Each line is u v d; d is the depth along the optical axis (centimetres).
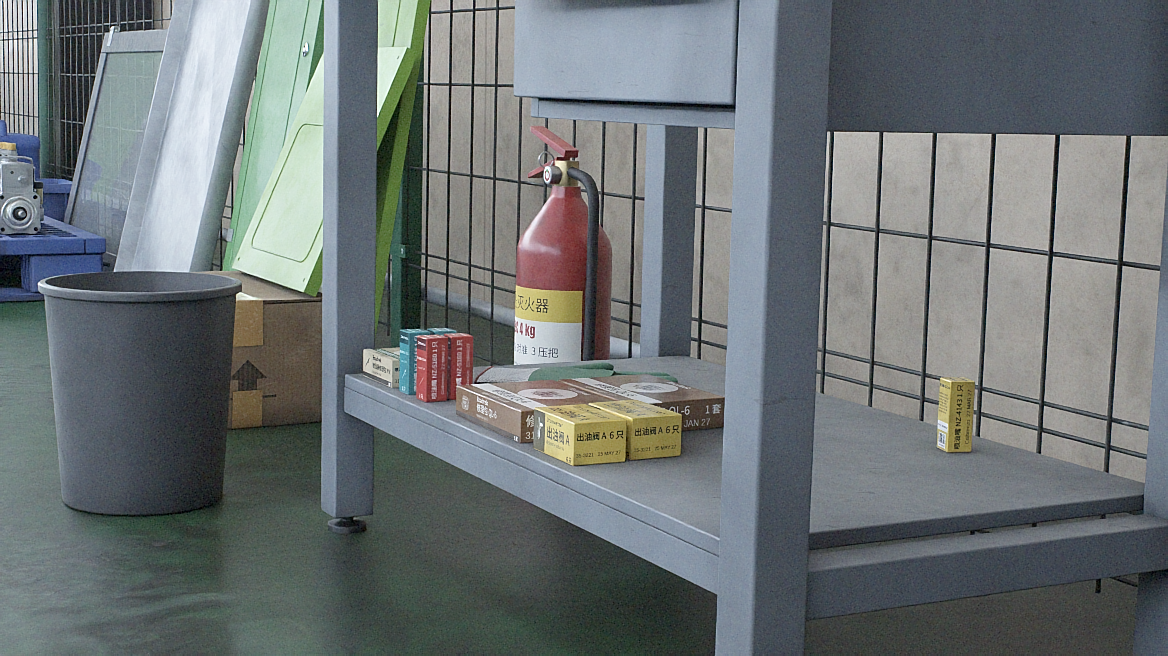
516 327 247.7
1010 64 141.9
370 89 205.2
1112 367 173.0
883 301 279.2
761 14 126.3
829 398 200.1
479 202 411.8
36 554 198.9
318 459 252.7
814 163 127.9
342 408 208.8
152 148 418.7
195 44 409.9
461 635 173.6
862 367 285.0
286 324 274.8
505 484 169.9
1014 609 187.4
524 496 166.3
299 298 276.1
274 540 207.6
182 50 418.7
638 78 142.2
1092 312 238.9
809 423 130.8
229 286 219.6
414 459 254.4
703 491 152.0
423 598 185.8
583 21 150.0
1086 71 145.8
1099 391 238.4
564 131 372.1
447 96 424.6
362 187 206.3
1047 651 173.4
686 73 135.7
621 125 350.4
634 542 148.0
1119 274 171.7
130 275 233.6
